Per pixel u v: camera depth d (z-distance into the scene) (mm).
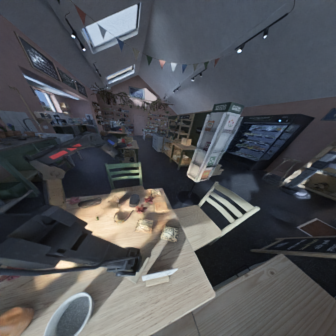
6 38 1762
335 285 850
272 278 575
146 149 4596
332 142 2048
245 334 407
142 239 481
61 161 2086
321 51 1773
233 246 1062
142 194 783
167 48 3561
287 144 2795
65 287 325
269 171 3168
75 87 3984
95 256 227
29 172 1566
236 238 1145
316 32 1643
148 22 3133
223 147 1094
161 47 3673
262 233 1234
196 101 5411
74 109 5381
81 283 336
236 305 473
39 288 319
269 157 3193
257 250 976
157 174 2416
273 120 2554
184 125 2773
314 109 2404
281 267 627
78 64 3556
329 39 1630
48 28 2189
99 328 267
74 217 210
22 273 156
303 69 2089
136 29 3326
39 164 354
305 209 1736
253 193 2047
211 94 4289
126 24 3015
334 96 2155
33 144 1476
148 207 668
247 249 1048
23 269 159
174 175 2453
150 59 2165
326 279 882
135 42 3721
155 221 577
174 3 2369
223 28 2253
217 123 912
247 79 2906
